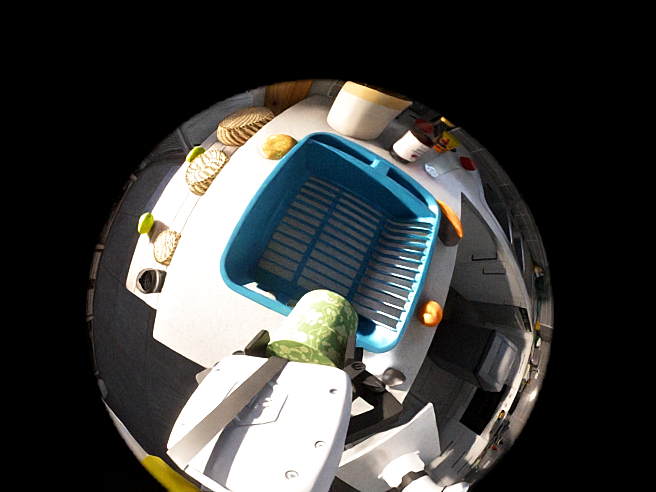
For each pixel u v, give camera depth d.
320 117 0.311
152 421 1.073
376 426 0.100
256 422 0.080
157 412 1.089
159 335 0.311
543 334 0.725
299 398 0.097
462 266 0.974
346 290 0.380
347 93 0.157
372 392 0.122
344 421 0.087
